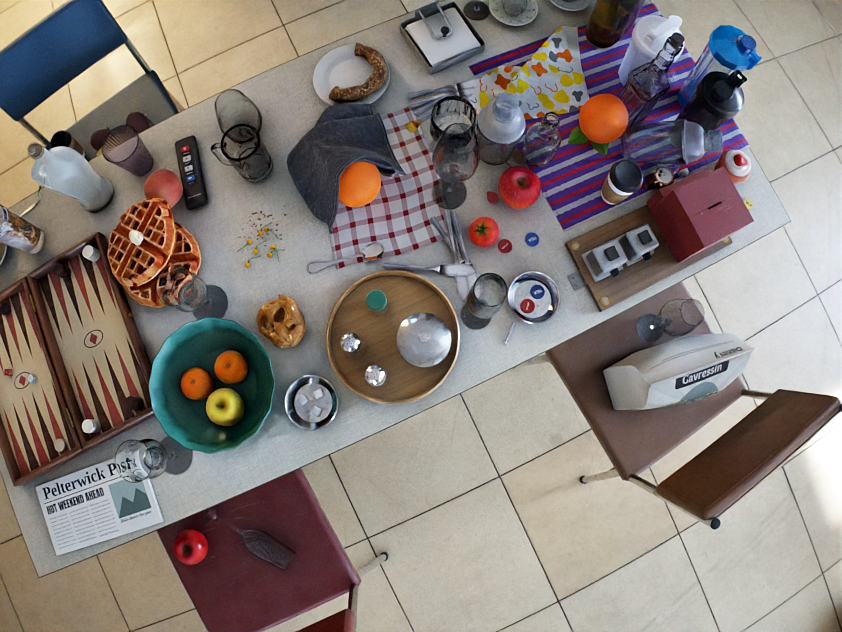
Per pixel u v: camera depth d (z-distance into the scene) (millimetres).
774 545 1640
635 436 1254
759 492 1675
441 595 1644
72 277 1064
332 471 1717
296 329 1014
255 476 999
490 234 1023
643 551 1654
